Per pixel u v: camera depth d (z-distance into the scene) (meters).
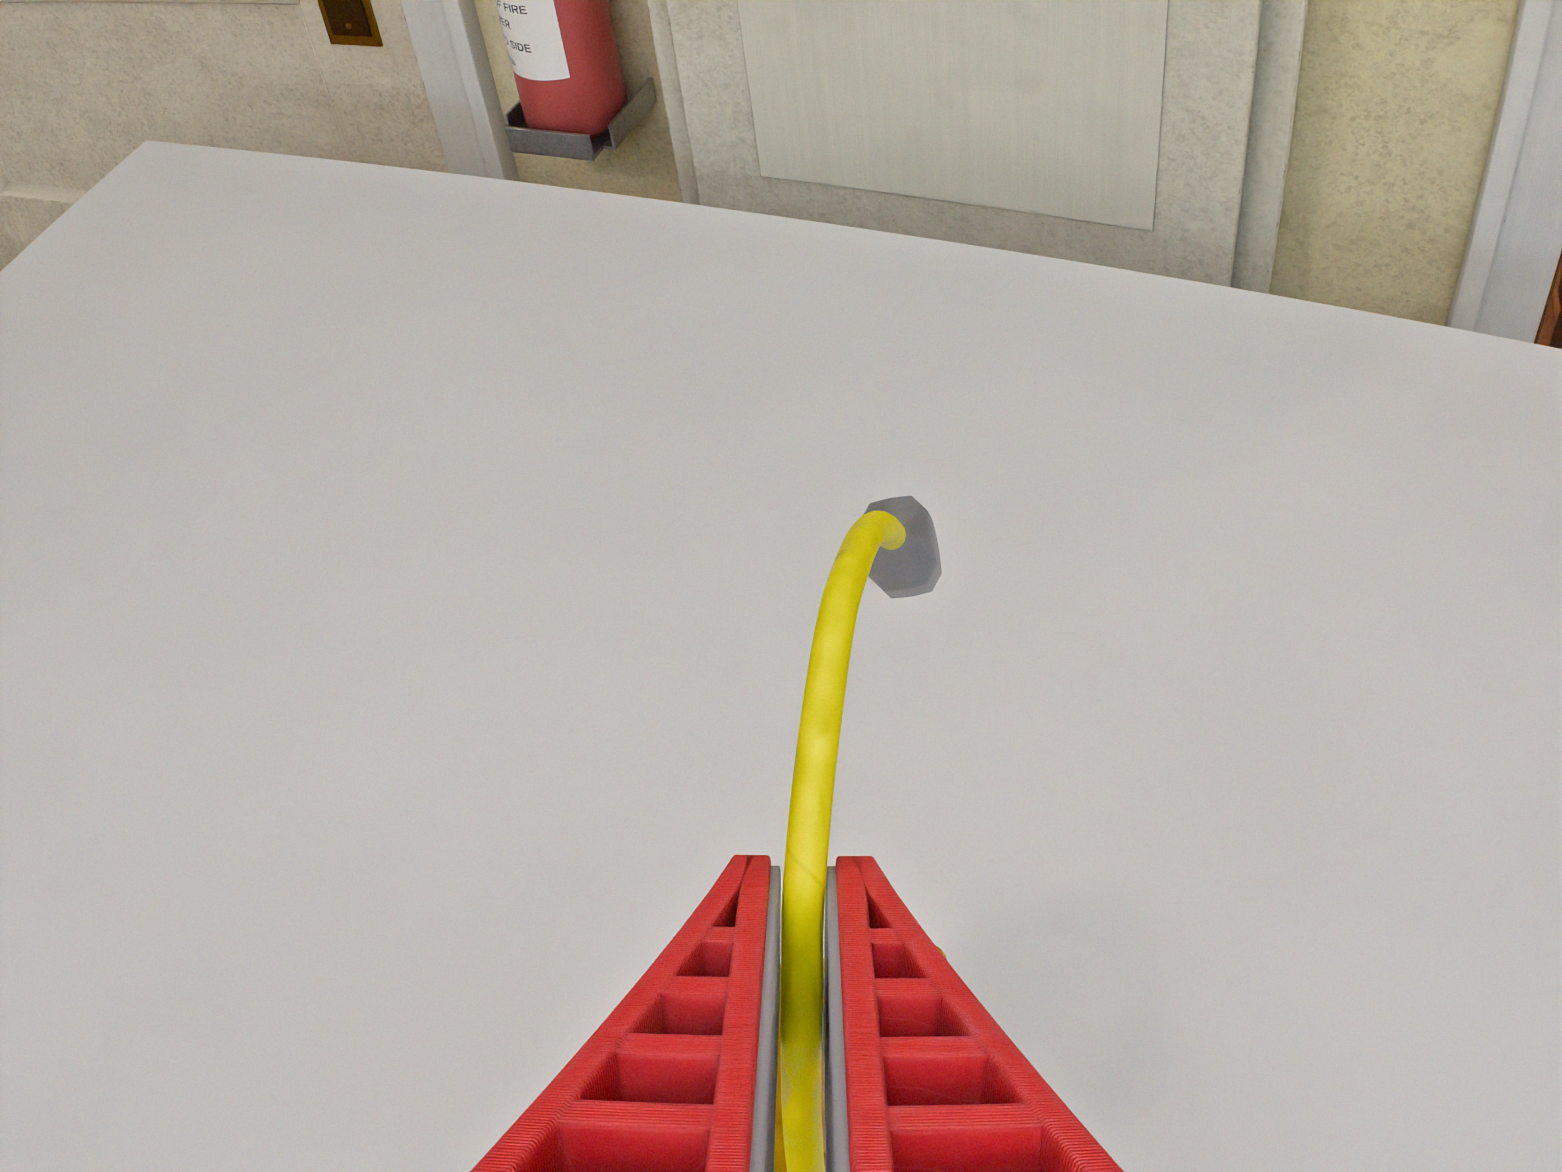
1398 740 0.583
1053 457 0.726
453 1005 0.533
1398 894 0.530
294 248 0.933
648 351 0.816
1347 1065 0.482
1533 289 0.887
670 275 0.868
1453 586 0.640
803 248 0.876
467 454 0.766
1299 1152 0.460
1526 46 0.767
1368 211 0.912
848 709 0.624
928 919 0.547
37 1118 0.499
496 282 0.880
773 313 0.831
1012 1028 0.510
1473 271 0.890
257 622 0.689
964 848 0.569
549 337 0.834
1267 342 0.777
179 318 0.889
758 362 0.800
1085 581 0.665
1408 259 0.926
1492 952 0.506
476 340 0.839
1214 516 0.687
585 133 1.008
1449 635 0.620
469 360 0.825
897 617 0.660
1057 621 0.649
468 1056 0.517
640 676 0.647
